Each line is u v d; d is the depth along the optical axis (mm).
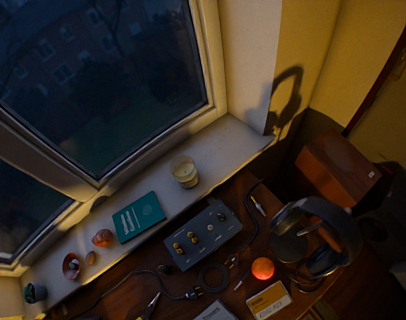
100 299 470
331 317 836
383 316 692
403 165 791
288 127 616
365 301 798
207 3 264
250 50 323
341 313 826
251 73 378
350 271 931
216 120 600
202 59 399
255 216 483
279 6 190
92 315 450
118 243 479
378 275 838
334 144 464
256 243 451
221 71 446
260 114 466
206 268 447
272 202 488
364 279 868
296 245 412
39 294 415
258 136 529
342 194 414
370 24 204
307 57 337
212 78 454
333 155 450
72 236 529
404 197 690
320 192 512
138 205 505
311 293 355
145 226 471
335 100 459
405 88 530
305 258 398
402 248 653
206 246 436
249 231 469
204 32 329
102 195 537
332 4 217
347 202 406
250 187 525
